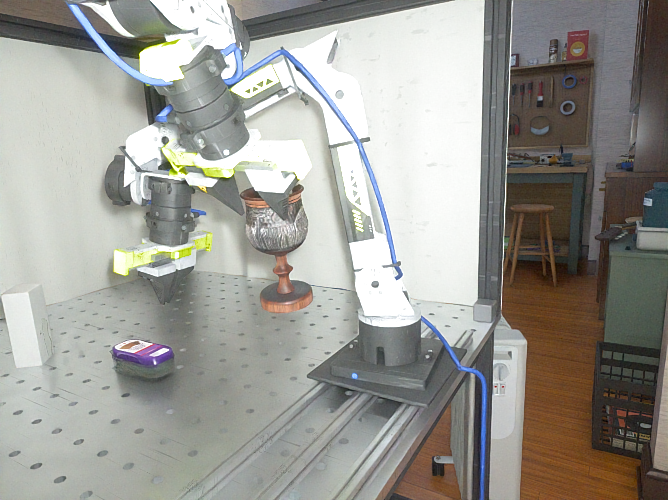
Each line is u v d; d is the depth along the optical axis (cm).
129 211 134.6
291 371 75.8
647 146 256.9
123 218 132.7
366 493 48.4
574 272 385.8
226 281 130.9
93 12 175.7
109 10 38.1
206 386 72.1
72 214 120.0
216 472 49.5
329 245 118.4
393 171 105.6
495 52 86.3
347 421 58.9
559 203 433.8
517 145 443.3
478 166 95.6
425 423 60.1
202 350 85.5
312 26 106.0
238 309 107.0
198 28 44.9
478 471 105.0
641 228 197.6
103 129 125.4
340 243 116.9
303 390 65.6
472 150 95.7
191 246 71.5
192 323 99.4
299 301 59.6
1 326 102.7
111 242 129.9
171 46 40.0
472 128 94.8
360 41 103.2
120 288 128.5
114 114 128.1
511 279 359.9
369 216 64.2
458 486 153.0
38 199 112.6
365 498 47.7
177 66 39.9
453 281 103.6
